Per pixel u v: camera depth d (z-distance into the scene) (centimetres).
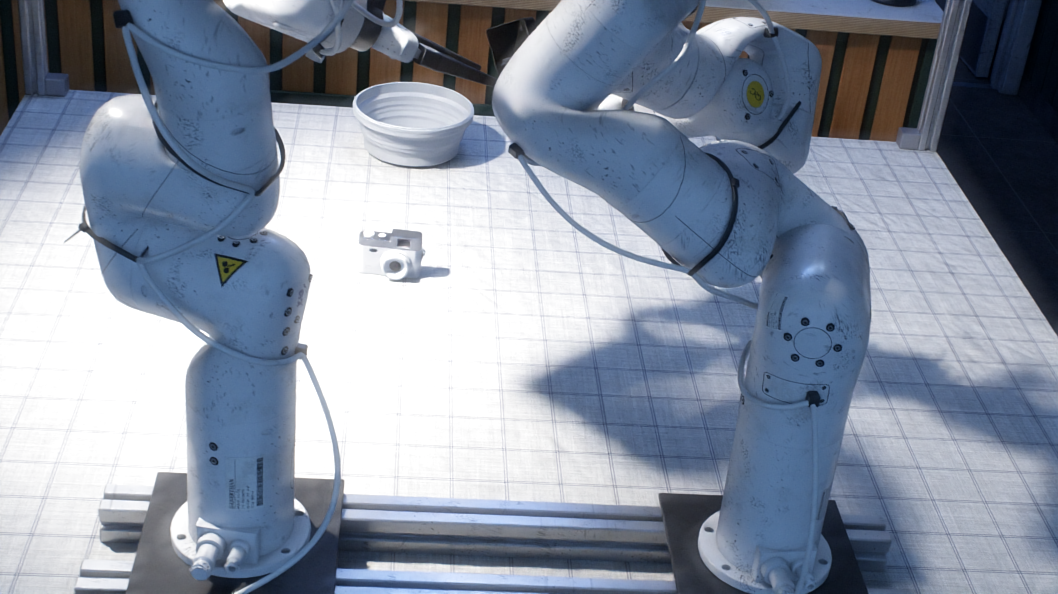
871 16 254.8
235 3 152.5
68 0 251.0
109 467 157.5
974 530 161.2
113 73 257.4
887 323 197.4
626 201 128.3
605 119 127.8
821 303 128.4
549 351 184.3
